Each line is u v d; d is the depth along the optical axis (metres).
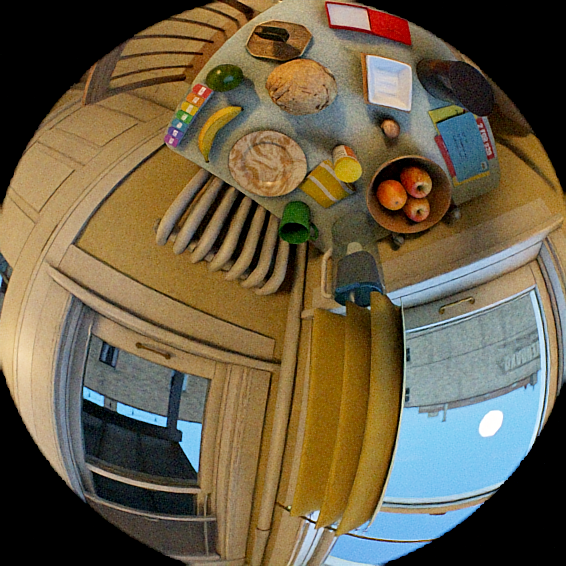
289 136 0.336
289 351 0.646
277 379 0.706
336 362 0.480
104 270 0.375
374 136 0.295
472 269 0.316
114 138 0.416
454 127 0.179
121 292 0.405
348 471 0.272
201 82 0.198
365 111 0.247
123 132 0.449
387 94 0.182
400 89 0.158
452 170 0.283
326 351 0.479
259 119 0.300
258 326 0.725
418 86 0.140
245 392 0.579
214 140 0.347
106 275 0.378
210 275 0.648
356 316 0.455
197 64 0.247
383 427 0.280
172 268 0.555
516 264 0.231
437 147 0.254
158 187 0.565
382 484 0.227
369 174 0.388
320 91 0.173
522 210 0.170
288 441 0.528
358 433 0.328
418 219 0.374
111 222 0.418
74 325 0.298
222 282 0.674
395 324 0.421
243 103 0.263
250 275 0.590
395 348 0.381
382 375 0.329
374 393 0.309
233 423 0.524
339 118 0.277
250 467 0.465
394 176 0.366
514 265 0.238
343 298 0.489
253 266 0.626
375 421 0.282
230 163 0.393
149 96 0.507
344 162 0.295
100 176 0.366
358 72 0.165
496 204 0.269
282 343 0.778
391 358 0.353
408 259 0.490
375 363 0.338
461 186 0.310
